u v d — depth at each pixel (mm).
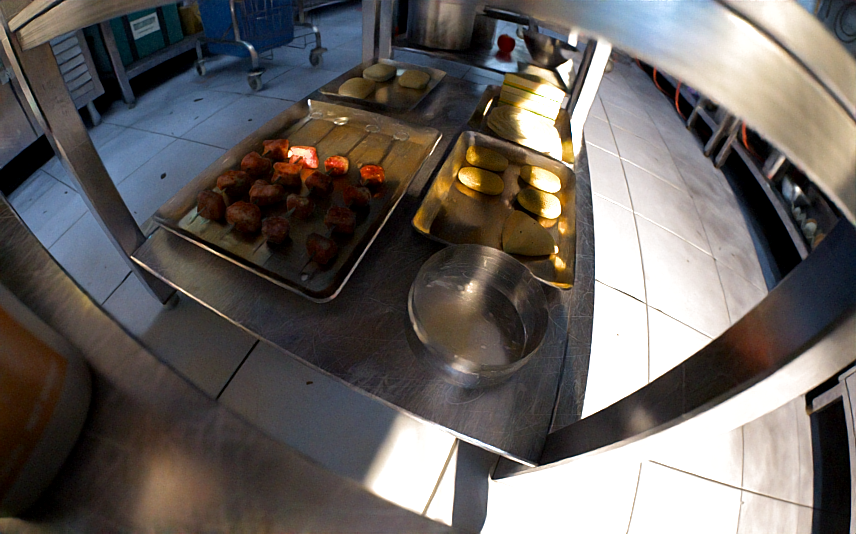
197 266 403
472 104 687
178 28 1208
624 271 589
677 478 321
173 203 447
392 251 413
